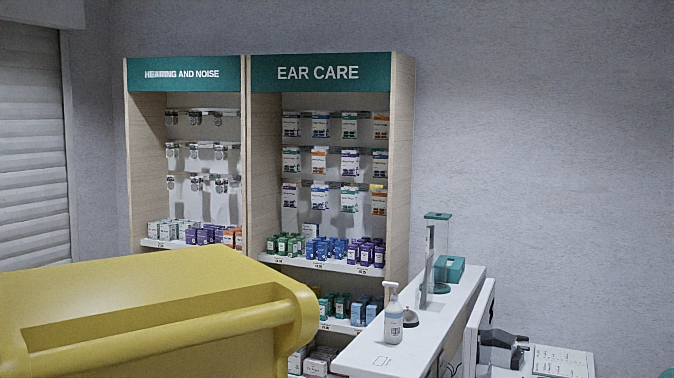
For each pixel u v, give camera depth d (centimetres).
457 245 277.3
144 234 319.2
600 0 240.4
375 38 279.9
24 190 291.7
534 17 251.1
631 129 242.1
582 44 245.2
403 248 273.8
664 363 248.7
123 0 335.4
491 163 266.2
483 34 260.2
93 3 329.5
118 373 147.5
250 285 167.0
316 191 286.8
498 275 271.5
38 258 300.8
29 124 292.4
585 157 250.4
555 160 255.3
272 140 294.0
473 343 170.4
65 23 288.8
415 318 195.1
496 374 236.3
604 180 248.6
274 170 298.2
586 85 246.6
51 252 308.2
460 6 262.6
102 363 132.3
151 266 182.5
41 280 166.2
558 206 257.2
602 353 258.0
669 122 236.4
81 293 156.4
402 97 254.7
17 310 143.1
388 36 277.3
